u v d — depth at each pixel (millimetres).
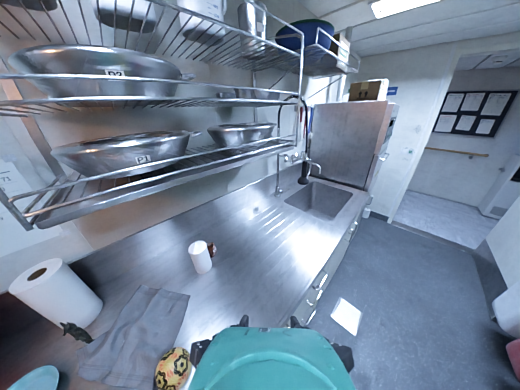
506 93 1746
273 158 1101
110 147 286
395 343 962
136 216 585
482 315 1032
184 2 334
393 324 1063
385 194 2025
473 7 753
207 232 816
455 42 1172
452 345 908
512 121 1790
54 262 385
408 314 1109
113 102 306
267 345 93
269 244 727
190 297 515
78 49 216
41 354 355
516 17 796
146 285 553
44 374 316
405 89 1534
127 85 286
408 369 840
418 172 2769
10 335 385
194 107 618
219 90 670
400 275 1404
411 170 1726
